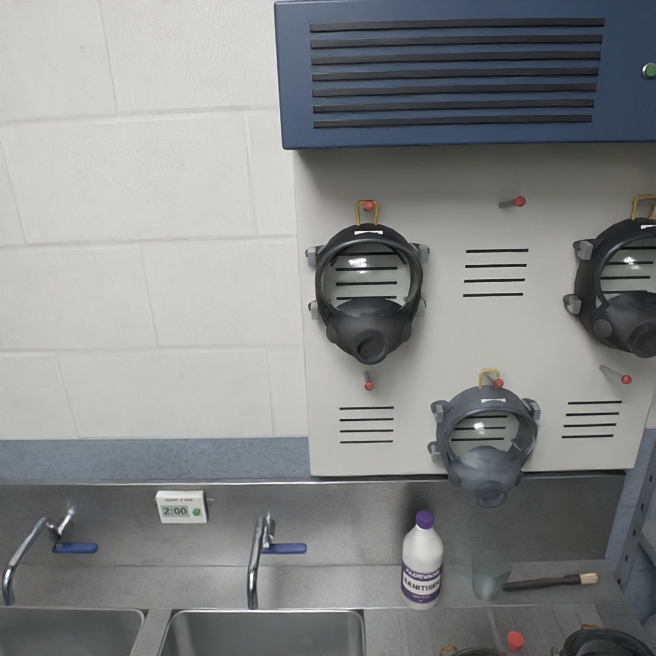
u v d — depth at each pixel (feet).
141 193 2.717
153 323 3.032
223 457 3.413
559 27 1.805
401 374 2.950
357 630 3.392
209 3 2.354
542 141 1.968
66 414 3.297
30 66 2.468
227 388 3.196
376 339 2.501
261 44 2.423
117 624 3.466
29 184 2.703
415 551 3.168
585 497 3.427
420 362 2.916
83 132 2.594
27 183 2.701
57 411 3.289
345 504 3.475
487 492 2.880
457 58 1.846
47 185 2.705
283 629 3.449
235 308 2.979
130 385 3.199
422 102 1.910
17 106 2.545
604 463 3.189
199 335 3.053
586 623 3.188
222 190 2.706
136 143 2.614
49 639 3.555
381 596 3.459
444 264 2.681
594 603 3.328
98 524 3.593
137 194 2.720
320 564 3.711
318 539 3.610
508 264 2.671
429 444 3.117
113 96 2.529
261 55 2.443
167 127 2.581
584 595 3.389
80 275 2.910
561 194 2.525
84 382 3.196
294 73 1.885
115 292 2.950
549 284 2.716
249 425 3.306
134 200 2.733
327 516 3.521
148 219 2.774
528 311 2.780
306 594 3.493
